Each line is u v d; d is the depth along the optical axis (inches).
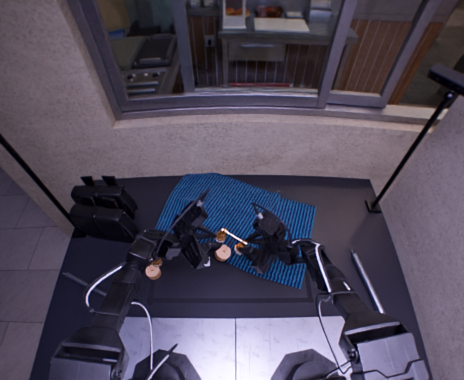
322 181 42.51
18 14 23.03
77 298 32.29
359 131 37.07
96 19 25.31
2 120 32.73
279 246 23.89
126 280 16.64
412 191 42.24
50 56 26.29
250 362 28.25
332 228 37.82
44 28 24.04
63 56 26.39
